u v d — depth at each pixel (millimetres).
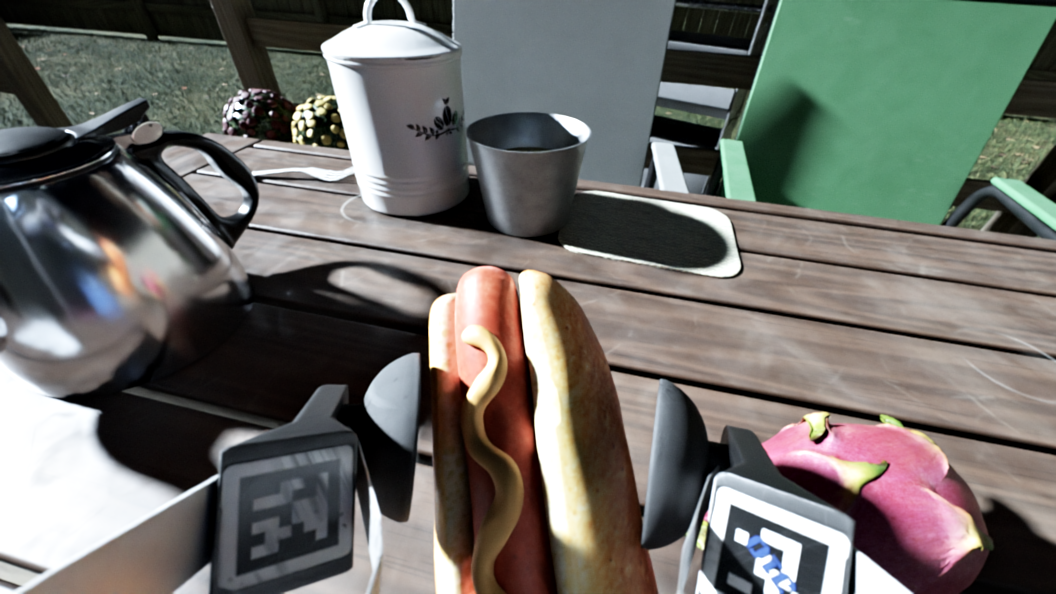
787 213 473
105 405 243
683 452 84
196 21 4900
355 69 339
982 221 2056
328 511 66
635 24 864
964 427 255
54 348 223
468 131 379
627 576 89
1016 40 776
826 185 958
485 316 104
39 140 211
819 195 970
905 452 156
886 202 936
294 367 271
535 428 101
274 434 65
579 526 88
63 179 208
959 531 136
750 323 322
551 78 930
